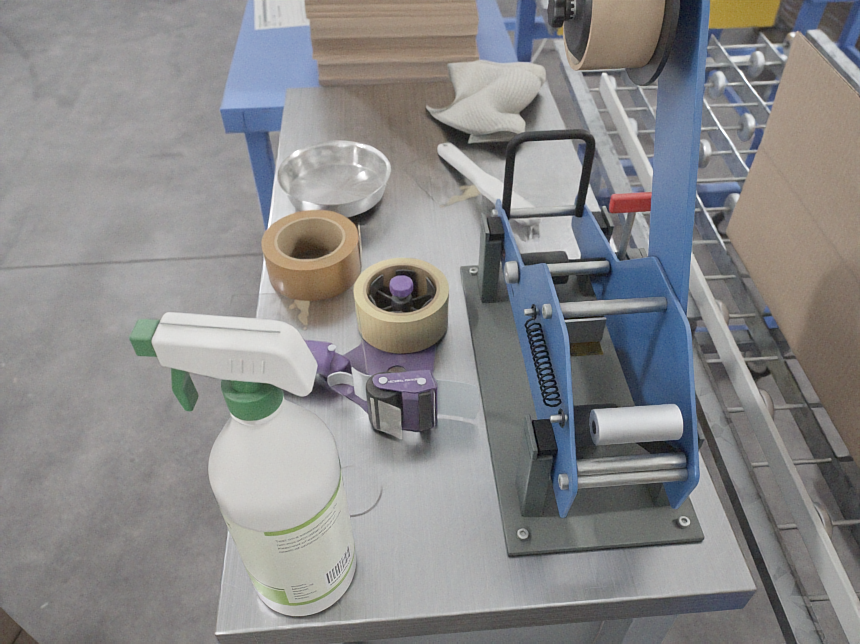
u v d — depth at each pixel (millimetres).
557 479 556
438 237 896
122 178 2518
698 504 627
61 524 1565
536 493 586
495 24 1494
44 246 2252
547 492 630
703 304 886
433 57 1254
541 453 549
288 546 474
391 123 1095
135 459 1683
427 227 910
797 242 842
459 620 569
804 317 837
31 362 1904
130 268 2173
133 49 3257
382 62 1258
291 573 501
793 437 1710
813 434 823
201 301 2066
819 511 725
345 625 558
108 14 3543
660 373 566
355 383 693
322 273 789
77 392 1829
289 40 1448
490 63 1116
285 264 788
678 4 457
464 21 1209
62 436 1732
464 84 1083
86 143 2686
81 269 2171
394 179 987
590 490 631
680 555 593
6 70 3120
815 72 772
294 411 450
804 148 810
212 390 1830
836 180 755
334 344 767
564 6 494
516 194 879
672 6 458
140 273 2156
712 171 2514
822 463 808
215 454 454
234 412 414
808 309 828
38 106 2890
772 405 819
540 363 539
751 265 953
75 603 1440
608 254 681
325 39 1230
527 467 568
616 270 660
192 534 1545
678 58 504
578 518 612
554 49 3216
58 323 2008
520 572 584
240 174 2528
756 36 3292
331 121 1101
